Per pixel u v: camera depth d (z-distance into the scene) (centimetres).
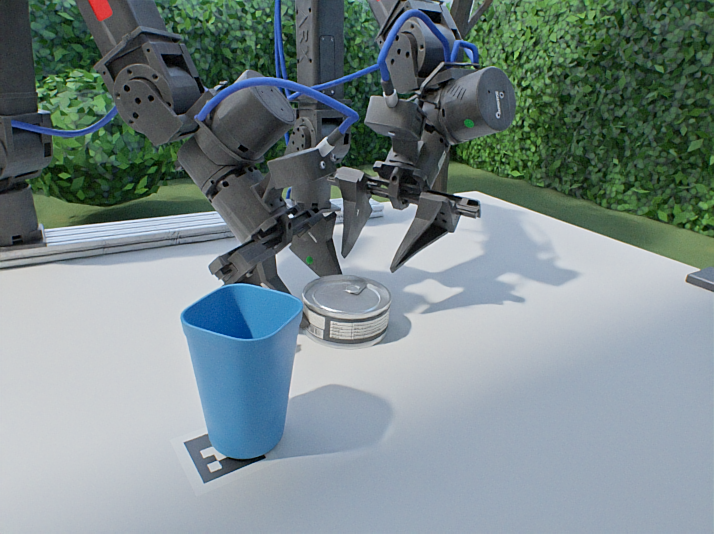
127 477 31.3
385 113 45.6
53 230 63.0
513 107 51.0
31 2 291.4
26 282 54.2
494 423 38.1
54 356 42.4
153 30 45.1
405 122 44.9
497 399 40.8
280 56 70.0
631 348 49.6
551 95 401.6
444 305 55.4
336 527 29.0
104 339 45.1
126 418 36.1
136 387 39.3
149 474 31.7
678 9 317.3
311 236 53.3
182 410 37.2
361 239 73.0
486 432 37.1
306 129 70.2
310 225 52.9
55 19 298.3
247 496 30.6
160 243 65.3
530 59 411.4
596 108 371.1
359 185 52.5
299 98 70.0
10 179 55.3
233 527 28.6
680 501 32.5
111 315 49.0
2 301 50.2
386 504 30.7
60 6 301.0
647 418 39.9
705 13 309.9
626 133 361.2
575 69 379.9
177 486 30.9
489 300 57.3
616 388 43.3
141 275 57.5
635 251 75.7
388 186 53.9
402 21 43.5
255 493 30.8
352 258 66.2
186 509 29.5
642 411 40.6
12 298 50.9
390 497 31.2
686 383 44.7
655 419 39.8
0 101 49.8
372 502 30.7
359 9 409.9
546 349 48.3
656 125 338.0
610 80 361.2
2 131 50.4
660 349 49.8
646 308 58.0
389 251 69.3
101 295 52.6
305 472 32.5
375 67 63.7
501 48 432.8
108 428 35.1
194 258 62.9
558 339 50.2
